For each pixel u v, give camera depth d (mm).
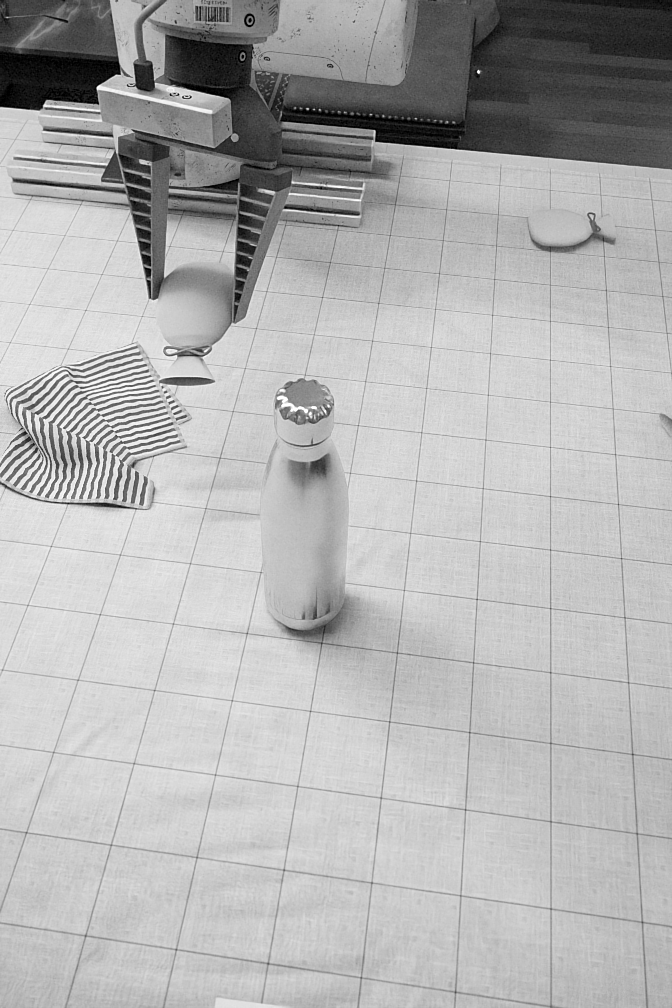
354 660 848
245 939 704
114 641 855
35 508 945
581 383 1068
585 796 776
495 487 973
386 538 931
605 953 703
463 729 809
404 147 1358
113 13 1107
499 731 809
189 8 644
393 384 1061
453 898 725
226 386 1054
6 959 692
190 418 1022
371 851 745
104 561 908
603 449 1008
